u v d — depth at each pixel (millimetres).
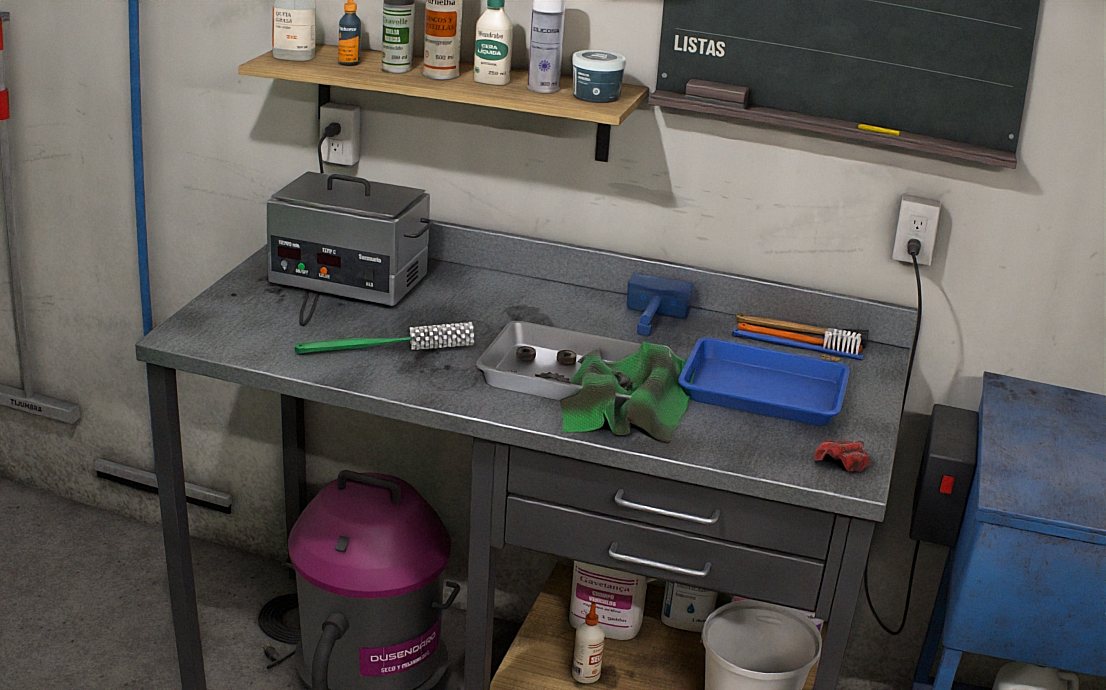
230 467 3209
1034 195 2346
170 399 2434
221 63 2759
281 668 2920
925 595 2762
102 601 3073
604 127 2554
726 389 2335
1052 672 2383
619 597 2694
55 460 3404
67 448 3370
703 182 2545
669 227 2605
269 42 2704
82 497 3427
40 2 2836
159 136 2882
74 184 3011
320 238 2523
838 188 2465
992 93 2284
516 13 2518
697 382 2352
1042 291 2415
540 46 2375
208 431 3184
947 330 2509
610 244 2659
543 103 2354
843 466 2127
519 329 2439
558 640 2735
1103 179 2289
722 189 2539
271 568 3253
